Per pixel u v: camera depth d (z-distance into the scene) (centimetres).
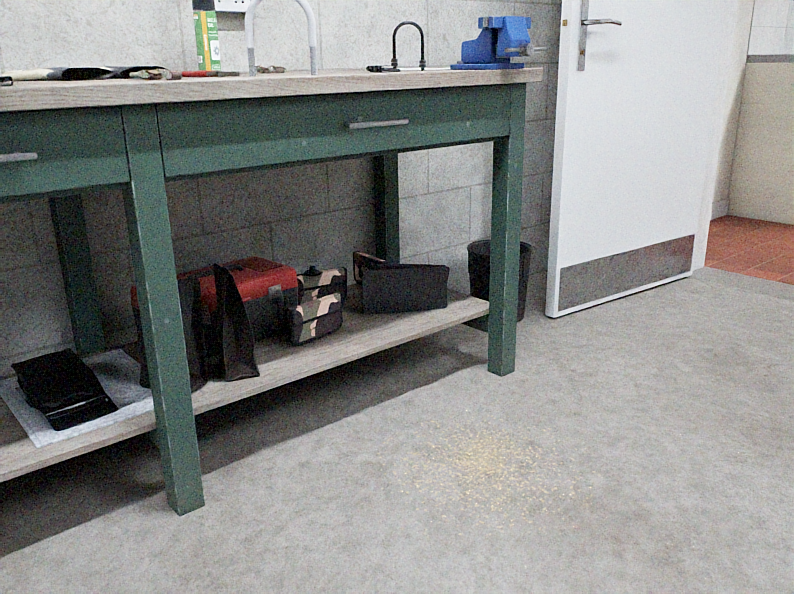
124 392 162.0
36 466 135.4
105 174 124.6
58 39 169.9
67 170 120.4
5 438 143.8
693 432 181.7
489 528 146.3
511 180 195.8
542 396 202.3
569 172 243.8
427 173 258.6
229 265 190.5
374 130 160.8
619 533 144.0
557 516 149.6
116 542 144.1
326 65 220.0
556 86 294.2
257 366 174.7
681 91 268.5
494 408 195.9
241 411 196.9
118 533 146.9
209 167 137.0
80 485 163.8
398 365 224.4
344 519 150.0
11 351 179.9
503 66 178.9
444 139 175.6
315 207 230.0
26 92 110.9
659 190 276.7
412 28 238.3
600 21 224.2
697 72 271.3
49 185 119.1
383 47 232.4
